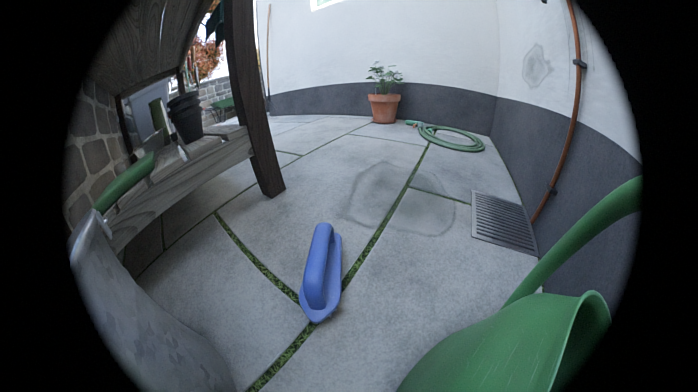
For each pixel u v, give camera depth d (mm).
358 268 284
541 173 279
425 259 281
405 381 111
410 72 1008
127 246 242
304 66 1415
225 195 498
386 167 582
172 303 171
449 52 781
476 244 288
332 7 926
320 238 237
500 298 183
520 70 368
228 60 260
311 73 1425
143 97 572
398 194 454
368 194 459
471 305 191
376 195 453
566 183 166
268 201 457
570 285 86
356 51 1105
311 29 1138
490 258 253
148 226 349
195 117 319
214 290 225
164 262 247
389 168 575
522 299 76
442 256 281
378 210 403
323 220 386
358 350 166
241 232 357
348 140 850
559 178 194
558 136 196
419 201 420
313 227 369
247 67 279
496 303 179
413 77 1019
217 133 349
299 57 1379
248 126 341
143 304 53
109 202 89
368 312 214
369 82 1212
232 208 437
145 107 633
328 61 1270
